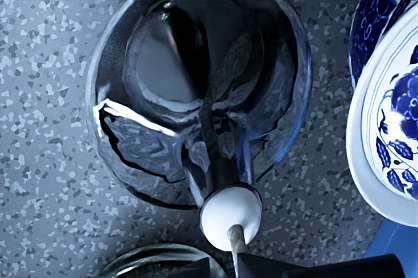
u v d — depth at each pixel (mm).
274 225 484
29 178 437
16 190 439
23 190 440
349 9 425
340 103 452
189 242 478
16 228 451
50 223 453
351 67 395
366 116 374
